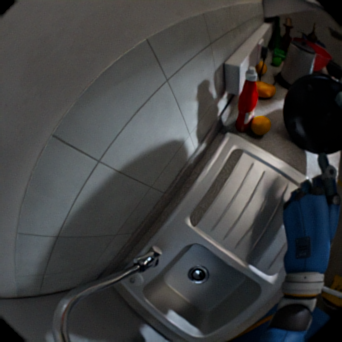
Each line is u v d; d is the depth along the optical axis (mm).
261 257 239
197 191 376
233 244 288
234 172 359
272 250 234
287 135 315
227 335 145
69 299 85
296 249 125
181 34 125
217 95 299
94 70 95
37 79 58
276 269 203
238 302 233
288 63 270
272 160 315
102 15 59
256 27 262
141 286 316
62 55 63
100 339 111
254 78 211
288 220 166
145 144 202
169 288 395
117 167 182
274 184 295
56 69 67
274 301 152
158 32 105
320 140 201
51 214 122
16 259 76
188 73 184
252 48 230
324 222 92
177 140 267
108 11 59
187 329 205
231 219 316
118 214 240
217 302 311
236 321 166
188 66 174
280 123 337
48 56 54
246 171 345
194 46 155
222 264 379
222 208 337
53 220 127
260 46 245
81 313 166
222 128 419
